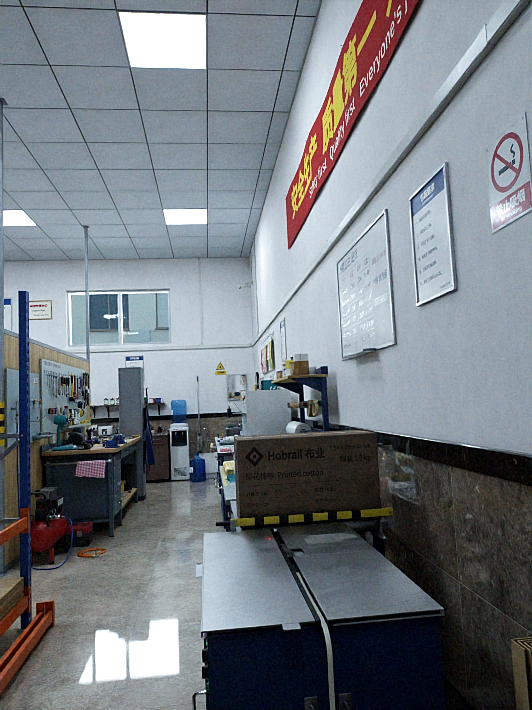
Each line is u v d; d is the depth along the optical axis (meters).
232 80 4.309
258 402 4.932
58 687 2.395
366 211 2.716
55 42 3.767
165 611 3.220
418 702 1.227
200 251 9.103
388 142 2.367
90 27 3.634
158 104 4.600
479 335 1.644
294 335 5.037
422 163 2.016
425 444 2.011
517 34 1.395
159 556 4.400
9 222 7.274
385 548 2.552
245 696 1.187
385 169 2.340
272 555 1.733
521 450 1.445
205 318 9.419
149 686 2.367
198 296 9.440
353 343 3.019
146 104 4.592
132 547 4.721
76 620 3.145
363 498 2.186
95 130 4.986
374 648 1.227
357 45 2.706
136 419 7.133
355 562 1.620
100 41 3.778
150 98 4.505
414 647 1.237
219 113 4.790
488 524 1.593
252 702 1.188
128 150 5.402
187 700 2.241
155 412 9.179
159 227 7.779
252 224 7.841
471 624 1.722
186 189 6.448
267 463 2.157
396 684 1.225
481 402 1.647
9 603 2.833
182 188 6.412
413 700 1.226
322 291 3.786
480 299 1.630
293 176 4.779
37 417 4.997
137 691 2.330
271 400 4.947
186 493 7.450
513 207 1.436
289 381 4.062
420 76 2.005
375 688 1.219
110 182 6.149
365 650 1.224
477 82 1.601
